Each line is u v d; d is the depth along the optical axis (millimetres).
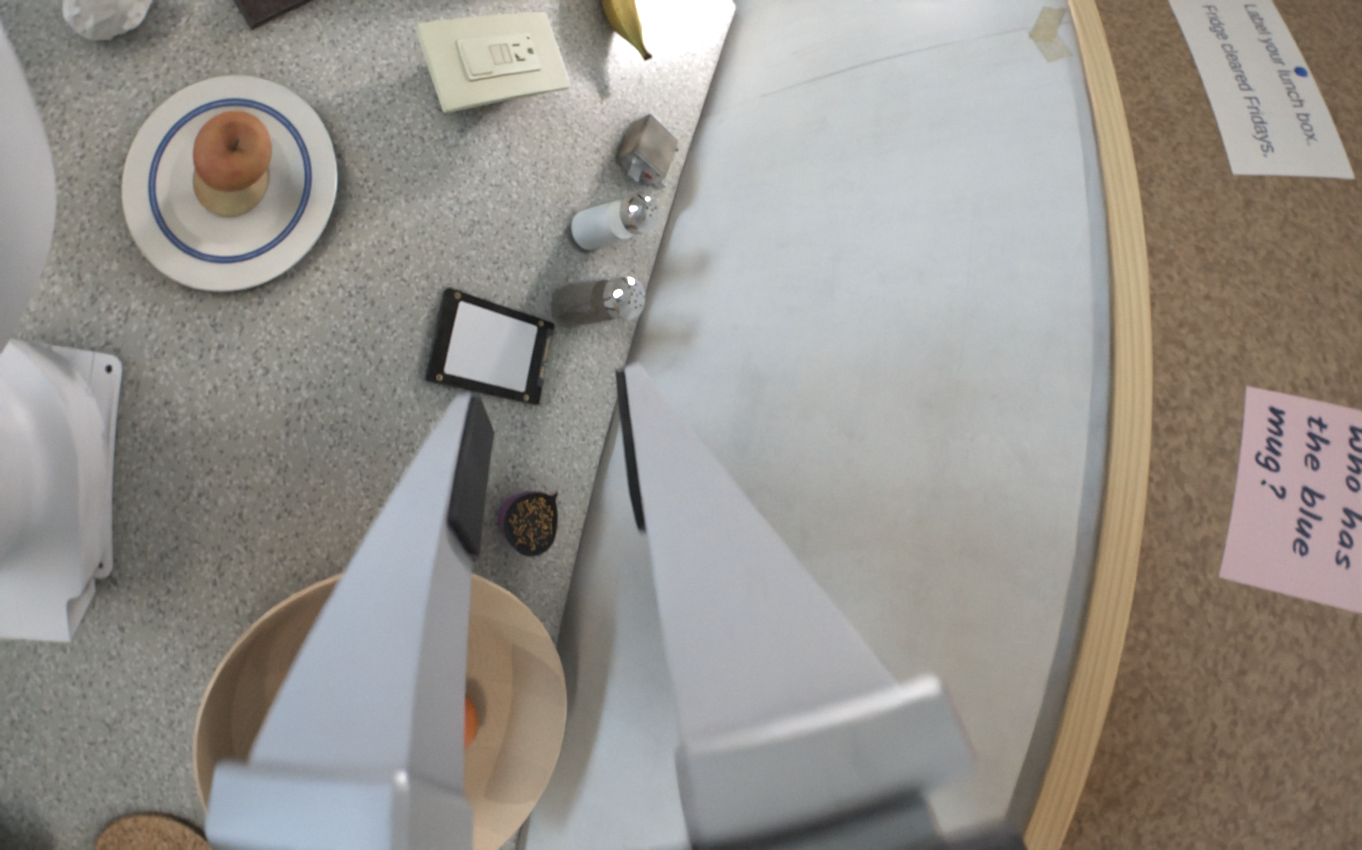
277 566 273
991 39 342
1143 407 218
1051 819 188
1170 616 188
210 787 181
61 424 131
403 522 75
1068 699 207
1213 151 208
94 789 152
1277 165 177
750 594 64
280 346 269
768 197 458
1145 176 238
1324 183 155
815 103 453
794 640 59
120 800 165
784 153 461
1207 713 161
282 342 269
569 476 454
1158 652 187
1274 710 137
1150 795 165
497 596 333
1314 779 109
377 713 52
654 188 500
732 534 71
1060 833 183
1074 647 224
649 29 469
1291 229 172
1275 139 177
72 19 107
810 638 59
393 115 301
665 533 72
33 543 118
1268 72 177
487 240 374
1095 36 264
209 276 221
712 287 472
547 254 417
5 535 92
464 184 352
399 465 338
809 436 368
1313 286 161
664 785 358
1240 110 194
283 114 236
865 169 395
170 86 182
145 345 202
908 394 328
